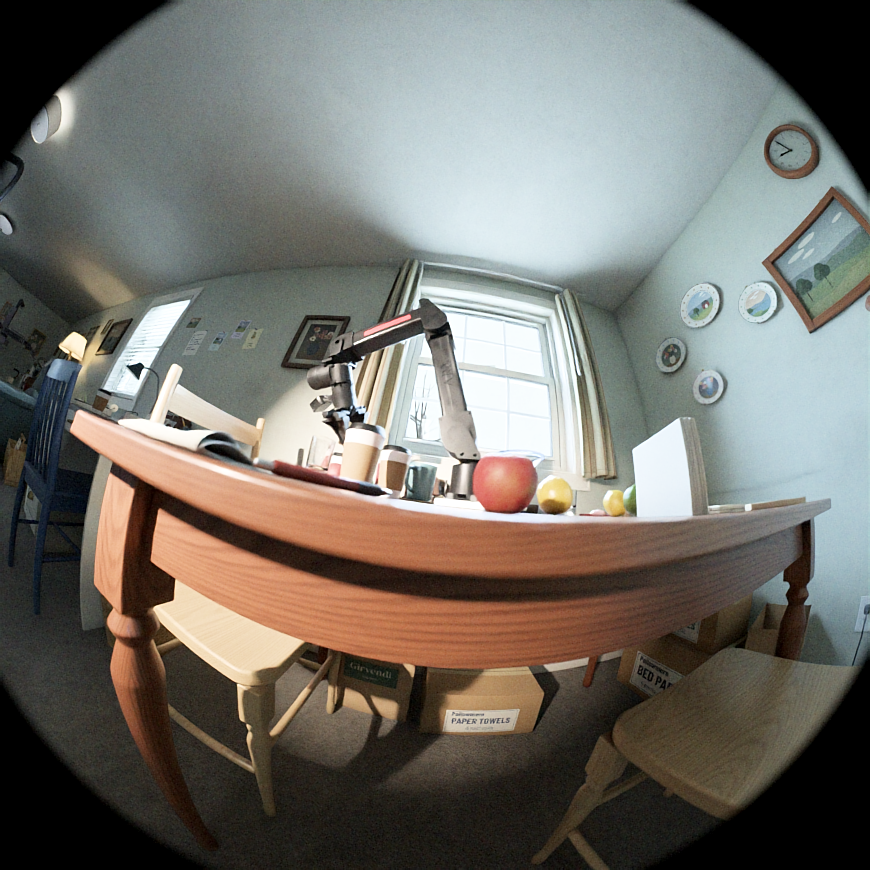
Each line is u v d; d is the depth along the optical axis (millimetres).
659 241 780
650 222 713
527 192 818
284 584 114
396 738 338
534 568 73
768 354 364
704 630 306
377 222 1099
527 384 1256
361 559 74
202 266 1293
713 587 106
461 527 78
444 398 404
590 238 946
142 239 868
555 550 75
